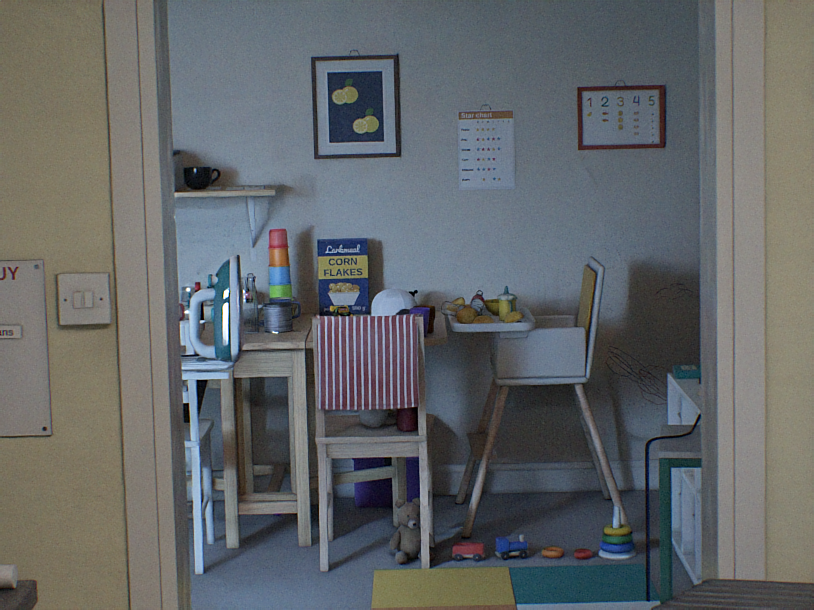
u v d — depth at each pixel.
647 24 7.226
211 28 7.226
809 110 3.137
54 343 3.183
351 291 7.219
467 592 6.017
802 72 3.129
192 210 7.311
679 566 6.283
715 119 3.125
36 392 3.186
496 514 7.089
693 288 7.351
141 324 3.164
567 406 7.407
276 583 6.199
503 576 6.197
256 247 7.329
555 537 6.717
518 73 7.248
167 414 3.182
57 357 3.186
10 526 3.222
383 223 7.318
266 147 7.282
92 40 3.122
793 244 3.164
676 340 7.375
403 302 6.953
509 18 7.223
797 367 3.190
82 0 3.114
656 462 7.422
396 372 6.224
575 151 7.285
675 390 6.409
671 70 7.248
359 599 5.986
